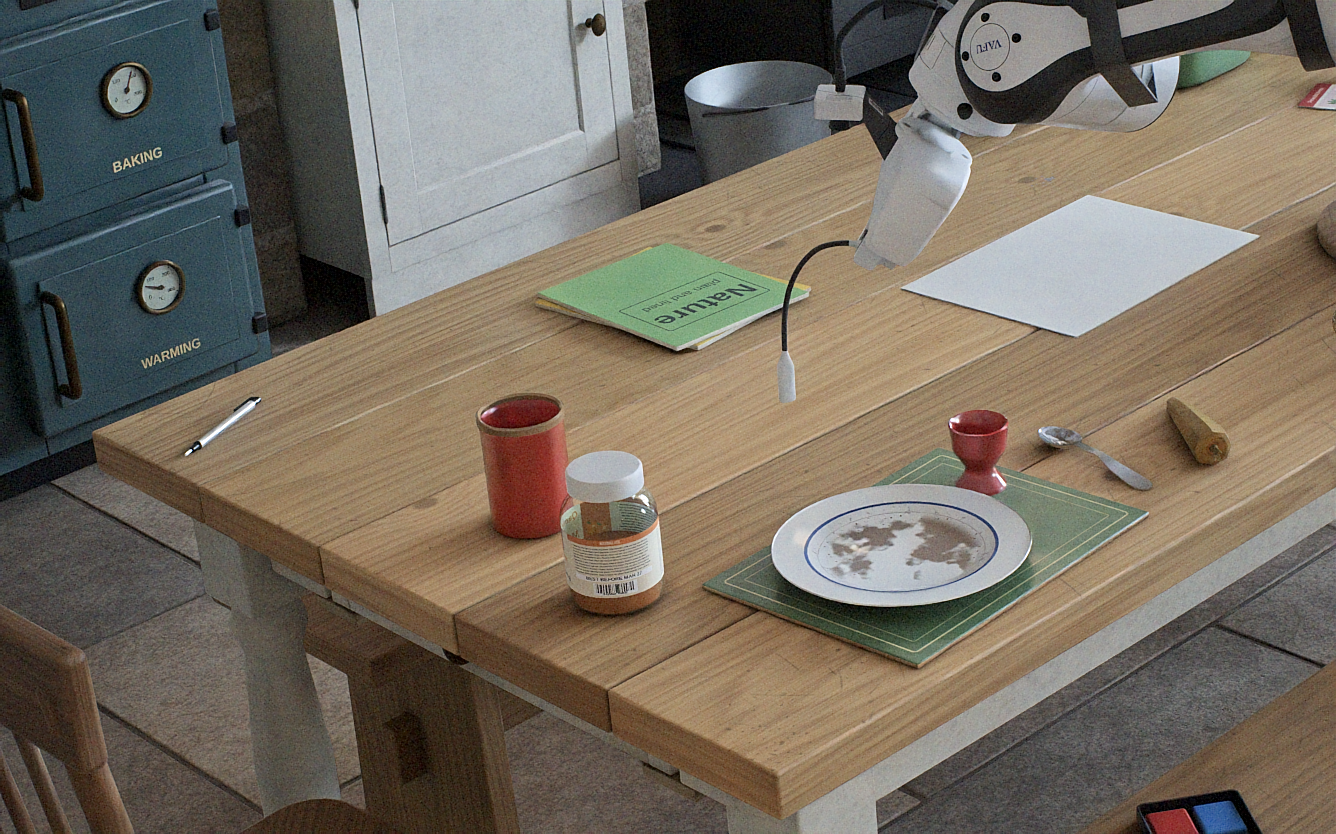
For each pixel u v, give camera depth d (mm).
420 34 4497
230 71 4479
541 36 4671
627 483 2065
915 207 1985
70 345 3987
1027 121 1881
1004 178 2889
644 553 2085
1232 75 3134
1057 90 1849
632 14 5008
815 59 5188
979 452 2199
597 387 2493
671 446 2366
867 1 5170
